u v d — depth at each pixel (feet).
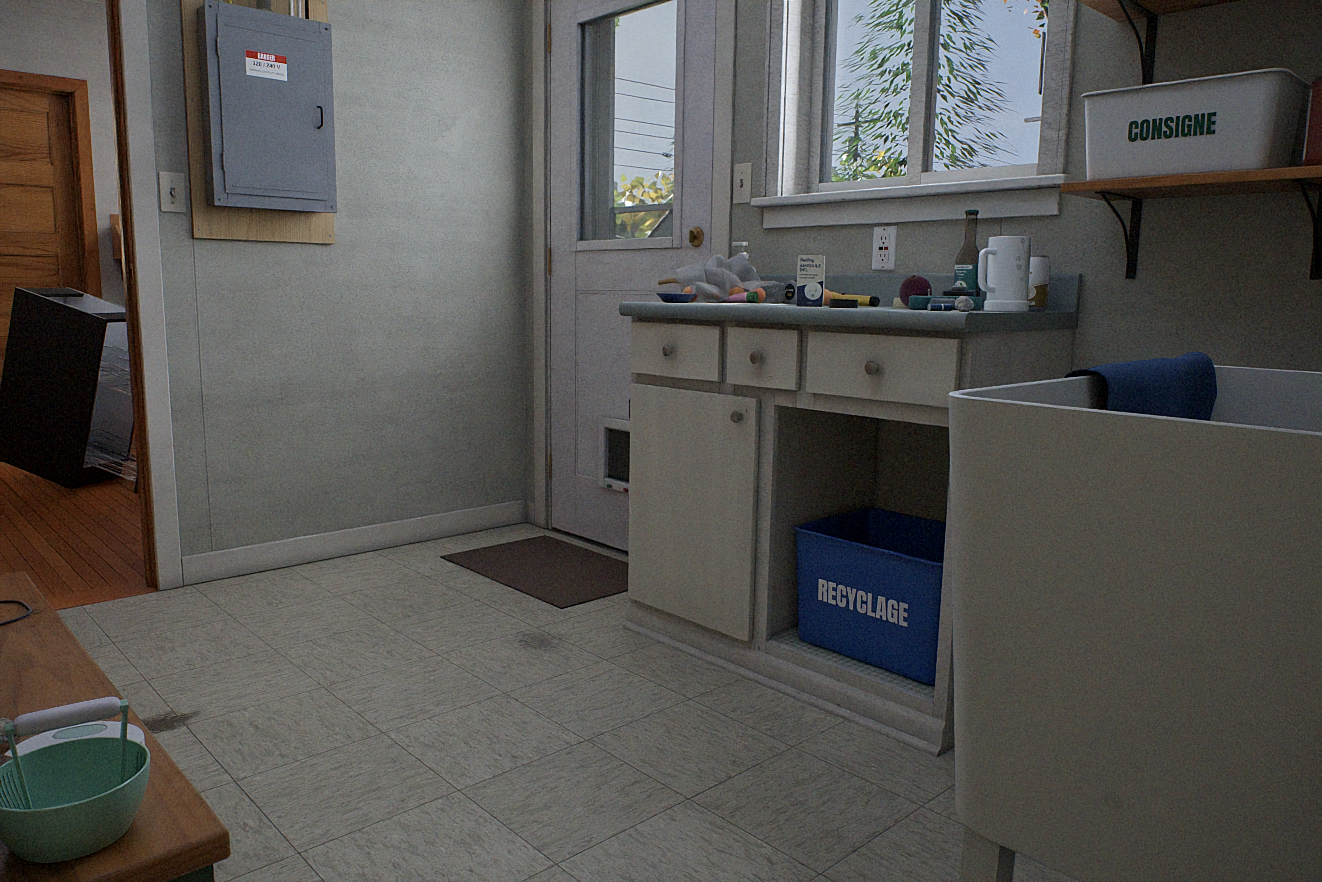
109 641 7.984
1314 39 5.592
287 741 6.293
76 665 3.778
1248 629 1.802
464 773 5.923
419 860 5.007
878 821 5.450
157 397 9.070
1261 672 1.797
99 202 18.235
